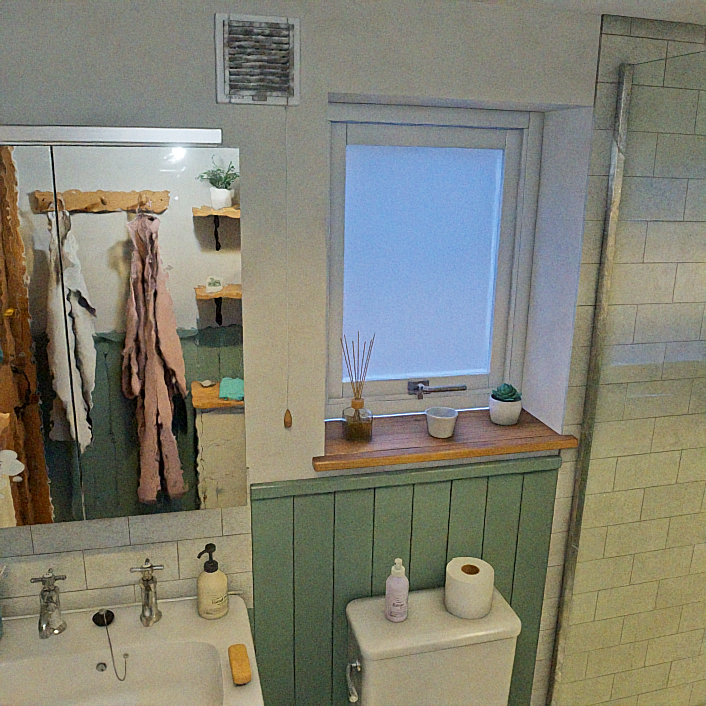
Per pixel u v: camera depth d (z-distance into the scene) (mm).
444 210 1721
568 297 1630
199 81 1283
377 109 1585
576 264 1589
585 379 1659
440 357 1825
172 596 1538
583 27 1438
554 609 1829
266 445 1509
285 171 1366
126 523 1466
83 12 1204
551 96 1461
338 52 1331
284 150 1355
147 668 1404
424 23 1356
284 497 1542
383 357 1784
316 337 1473
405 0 1335
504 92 1433
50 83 1221
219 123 1311
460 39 1382
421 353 1808
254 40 1255
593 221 1553
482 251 1775
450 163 1692
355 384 1767
